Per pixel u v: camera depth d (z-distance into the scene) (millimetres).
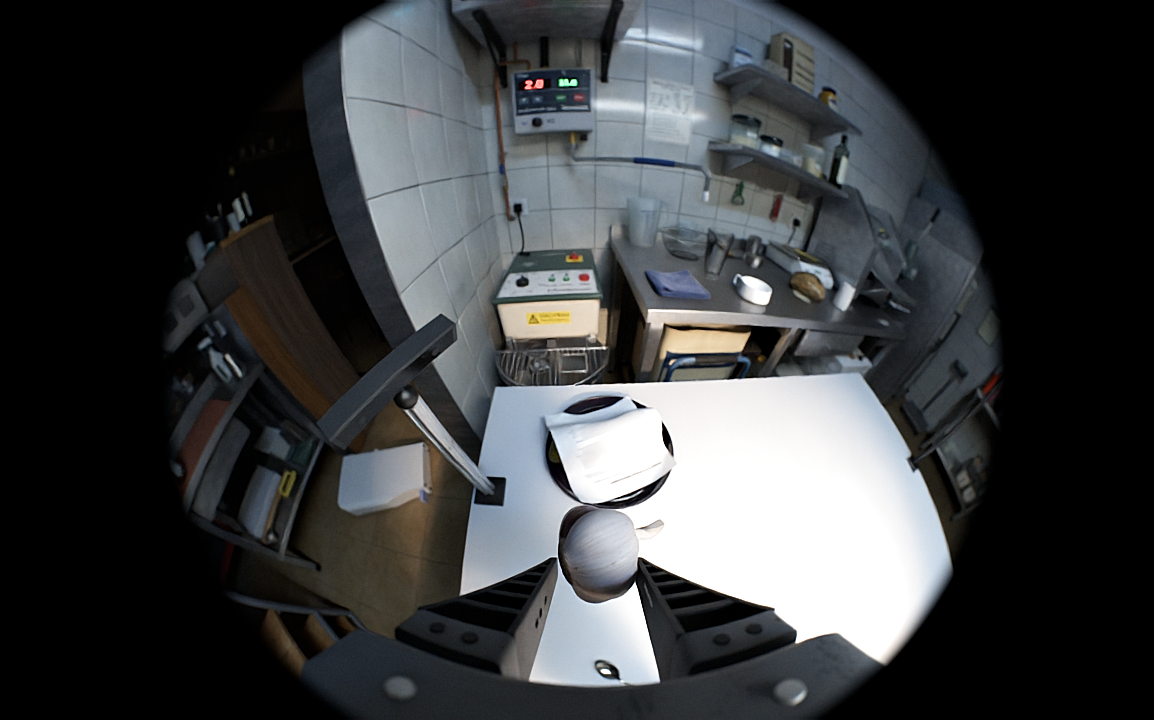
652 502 430
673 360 890
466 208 676
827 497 374
